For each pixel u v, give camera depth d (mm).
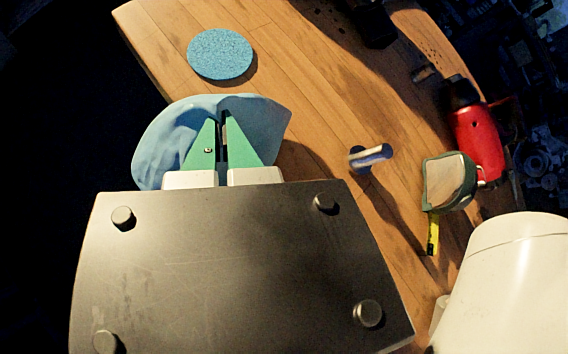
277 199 63
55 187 795
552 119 1066
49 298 676
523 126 288
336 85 256
